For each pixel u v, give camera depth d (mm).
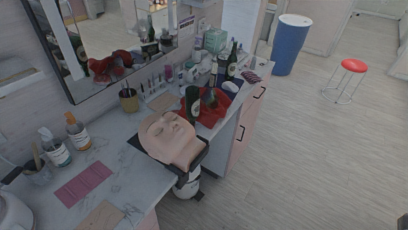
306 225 1568
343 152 2076
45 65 714
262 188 1765
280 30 2646
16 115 704
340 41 3968
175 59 1308
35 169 753
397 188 1819
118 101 1057
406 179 1887
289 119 2381
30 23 634
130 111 1007
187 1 1114
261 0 2360
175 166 659
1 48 602
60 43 692
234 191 1735
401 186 1835
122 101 970
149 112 1032
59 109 819
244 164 1926
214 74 1142
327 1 3072
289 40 2633
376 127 2349
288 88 2810
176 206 1626
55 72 743
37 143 802
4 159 696
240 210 1626
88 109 929
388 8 4939
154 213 771
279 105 2549
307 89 2812
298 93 2740
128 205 706
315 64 3303
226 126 1361
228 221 1564
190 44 1377
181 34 1255
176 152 656
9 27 598
